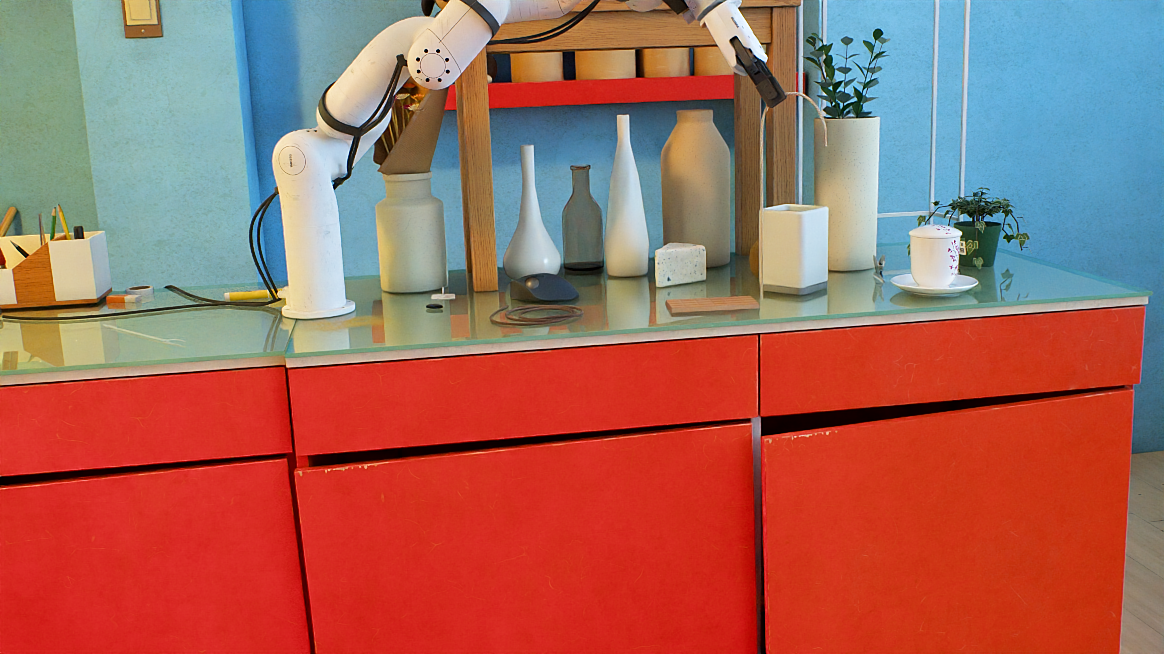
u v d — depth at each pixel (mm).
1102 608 2024
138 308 2115
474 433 1768
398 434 1748
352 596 1791
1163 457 3725
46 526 1709
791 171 2156
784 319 1804
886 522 1890
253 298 2111
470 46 1747
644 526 1847
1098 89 3480
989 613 1973
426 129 2068
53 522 1710
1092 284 2014
